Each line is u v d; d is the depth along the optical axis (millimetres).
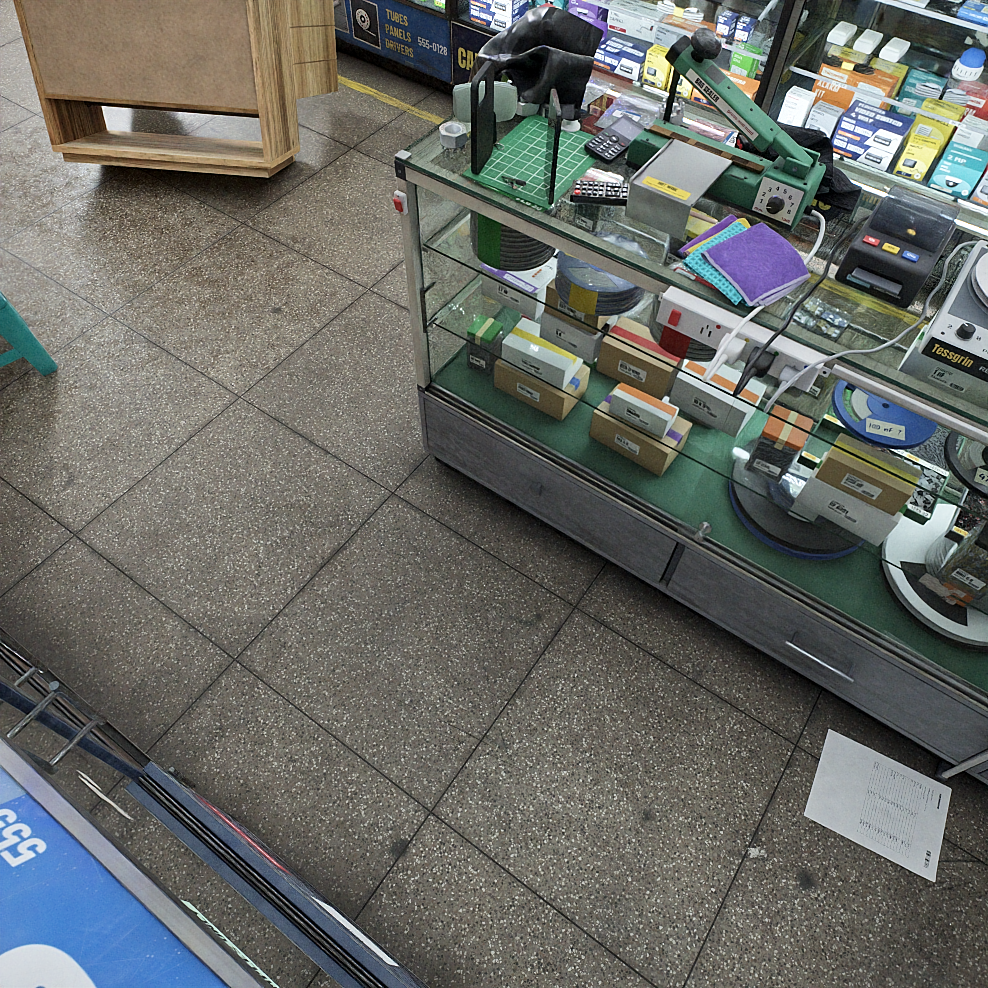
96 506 2036
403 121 3119
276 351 2372
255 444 2165
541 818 1619
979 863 1589
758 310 1134
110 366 2321
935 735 1599
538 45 1450
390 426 2213
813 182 1193
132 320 2435
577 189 1270
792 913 1529
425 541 1998
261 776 1655
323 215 2760
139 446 2152
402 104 3191
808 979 1466
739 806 1642
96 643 1818
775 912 1530
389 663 1806
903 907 1540
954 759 1623
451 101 3213
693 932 1506
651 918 1519
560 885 1548
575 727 1731
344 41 3380
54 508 2029
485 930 1500
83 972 359
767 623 1679
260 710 1736
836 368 1101
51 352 2348
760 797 1654
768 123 1192
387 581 1929
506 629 1862
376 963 963
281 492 2075
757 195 1234
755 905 1536
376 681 1781
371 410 2246
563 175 1321
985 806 1654
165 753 1678
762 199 1234
